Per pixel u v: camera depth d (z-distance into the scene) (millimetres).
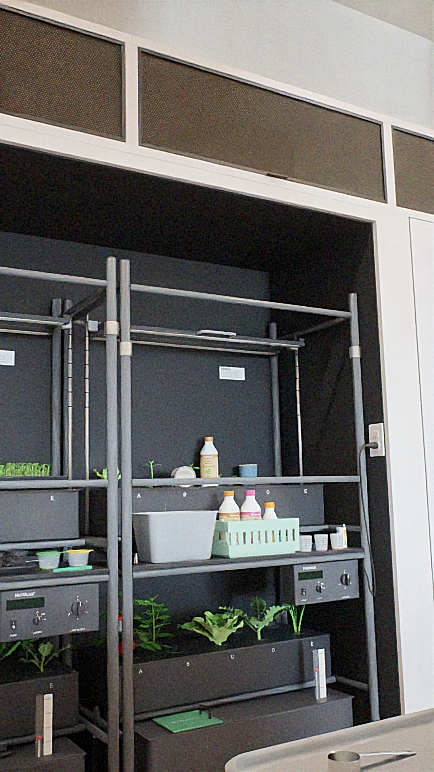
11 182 2291
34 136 2076
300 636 2694
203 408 2989
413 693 2501
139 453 2818
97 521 2479
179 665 2404
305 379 3031
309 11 3661
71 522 2286
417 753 852
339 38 3743
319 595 2501
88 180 2291
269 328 3210
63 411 2686
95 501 2504
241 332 3184
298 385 3019
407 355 2704
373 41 3869
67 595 2064
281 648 2610
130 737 2089
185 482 2294
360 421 2686
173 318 3022
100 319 2856
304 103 2629
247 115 2484
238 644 2581
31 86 2099
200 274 3118
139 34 3133
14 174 2235
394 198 2782
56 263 2795
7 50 2076
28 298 2721
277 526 2457
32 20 2133
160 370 2913
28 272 2128
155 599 2770
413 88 3979
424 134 2919
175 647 2494
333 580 2540
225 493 2462
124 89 2246
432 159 2938
